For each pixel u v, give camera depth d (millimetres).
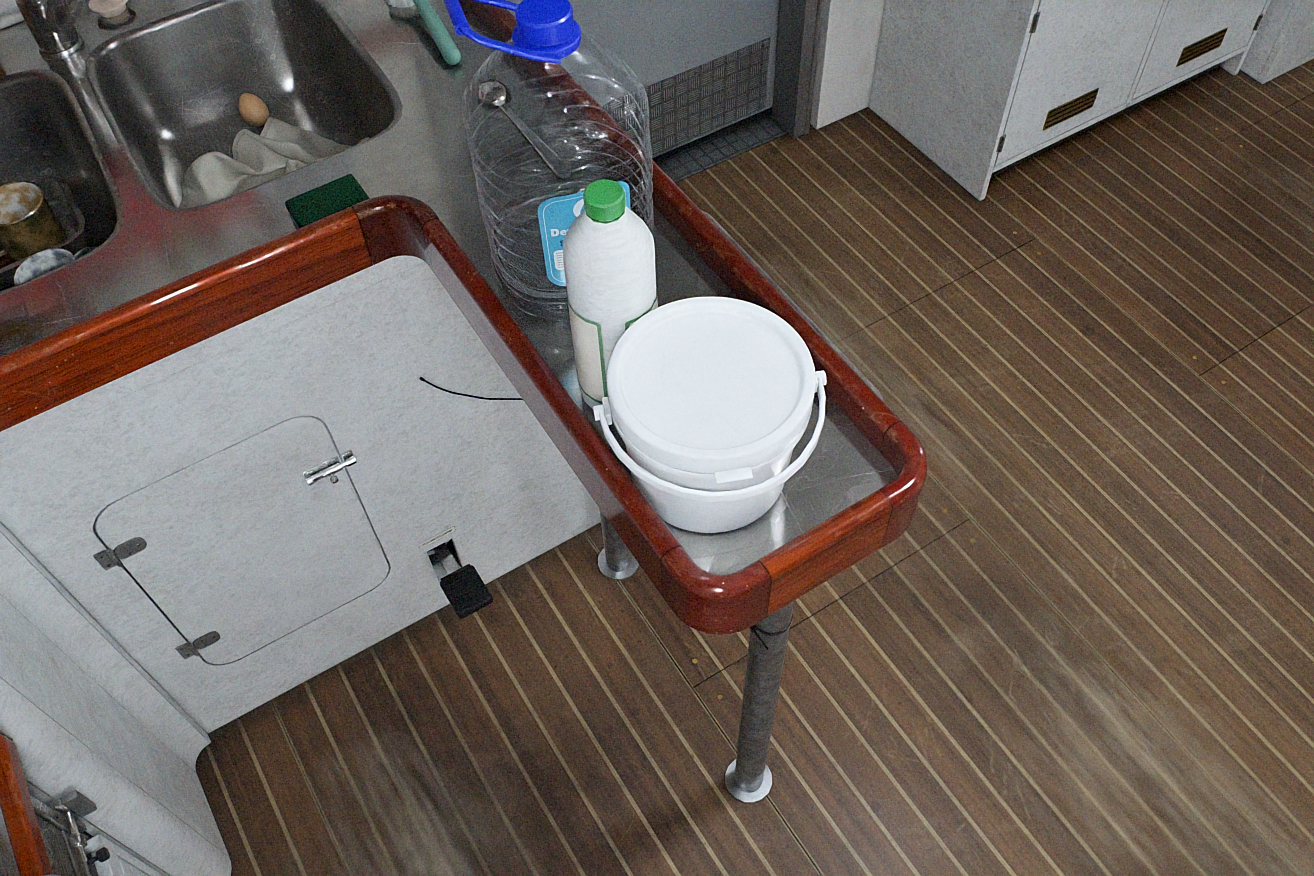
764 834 1794
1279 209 2614
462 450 1743
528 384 1146
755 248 2572
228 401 1397
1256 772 1826
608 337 1027
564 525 2082
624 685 1951
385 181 1356
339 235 1271
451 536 1898
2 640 1249
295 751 1893
